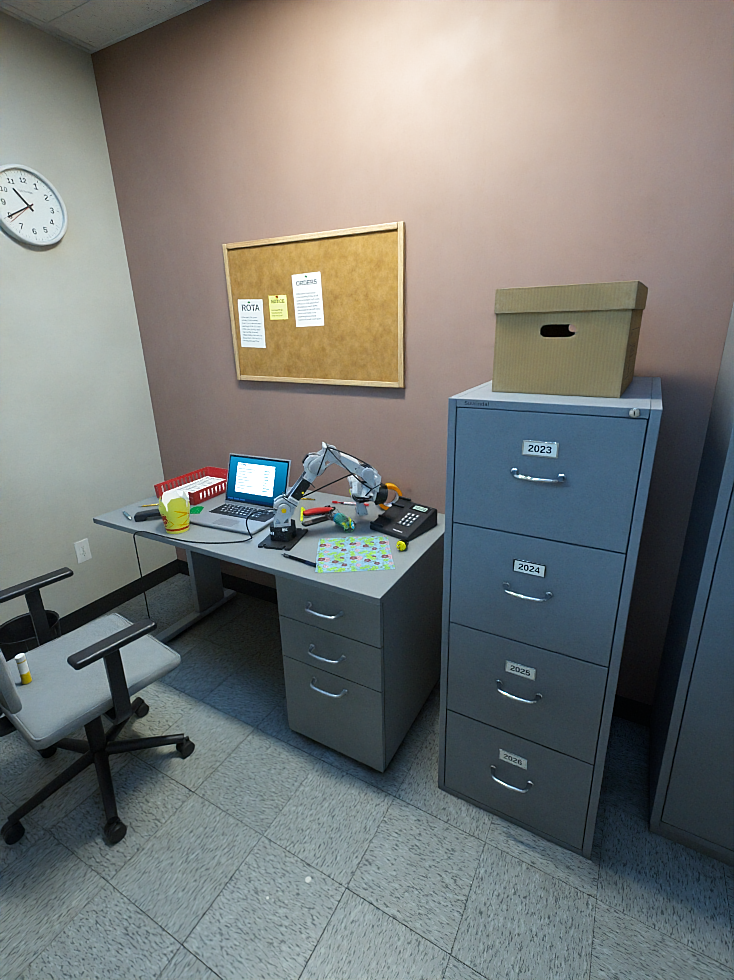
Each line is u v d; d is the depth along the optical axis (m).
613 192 1.453
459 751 1.547
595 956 1.215
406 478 2.081
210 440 2.612
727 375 1.284
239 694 2.072
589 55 1.394
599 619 1.201
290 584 1.624
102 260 2.419
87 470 2.491
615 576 1.152
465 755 1.539
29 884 1.400
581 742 1.323
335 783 1.666
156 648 1.653
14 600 2.277
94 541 2.576
